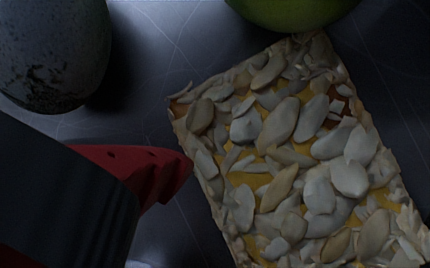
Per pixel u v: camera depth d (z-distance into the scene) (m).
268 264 0.110
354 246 0.105
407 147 0.119
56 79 0.102
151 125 0.130
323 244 0.108
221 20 0.127
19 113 0.136
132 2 0.130
